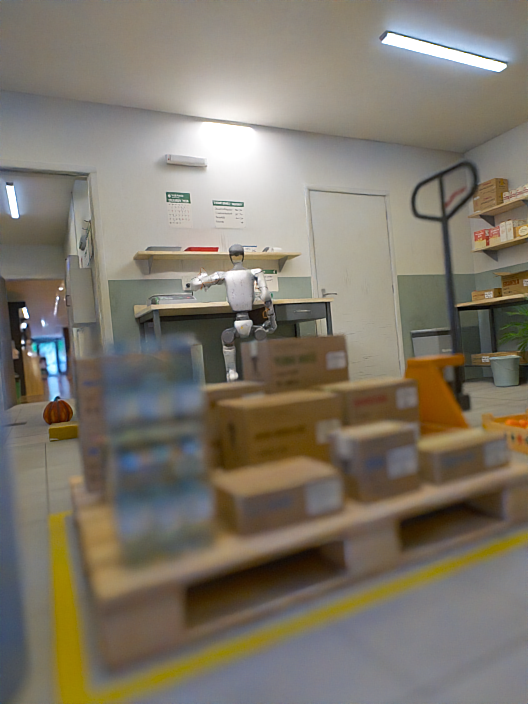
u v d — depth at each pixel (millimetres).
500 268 5159
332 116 4285
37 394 10266
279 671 804
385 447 1180
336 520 1079
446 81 3862
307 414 1480
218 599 1014
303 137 4524
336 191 4660
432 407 1763
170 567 915
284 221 4406
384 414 1613
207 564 914
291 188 4450
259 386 1745
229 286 3339
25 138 3485
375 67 3572
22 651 833
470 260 5449
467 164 1760
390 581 1067
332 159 4661
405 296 5010
